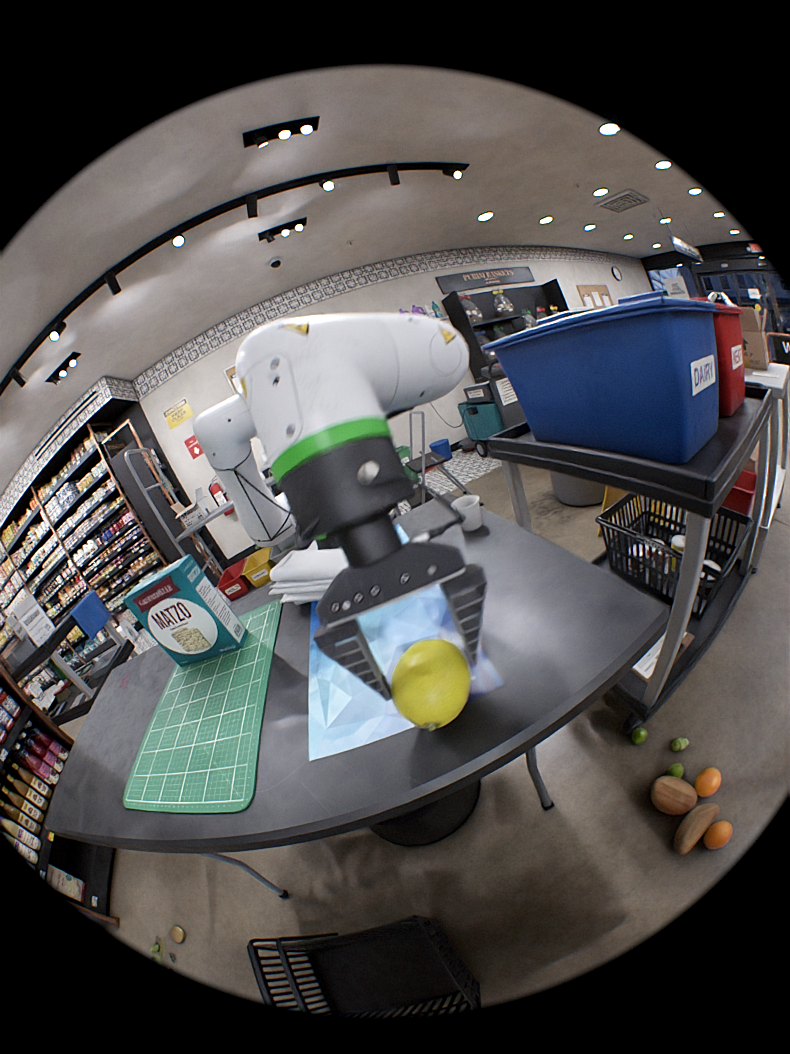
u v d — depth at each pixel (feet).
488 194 5.019
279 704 1.194
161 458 9.854
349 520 0.663
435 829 1.845
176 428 9.707
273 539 2.883
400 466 0.741
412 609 1.423
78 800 0.768
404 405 0.937
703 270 6.628
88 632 2.863
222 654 1.716
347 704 1.074
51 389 4.680
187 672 1.677
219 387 9.665
